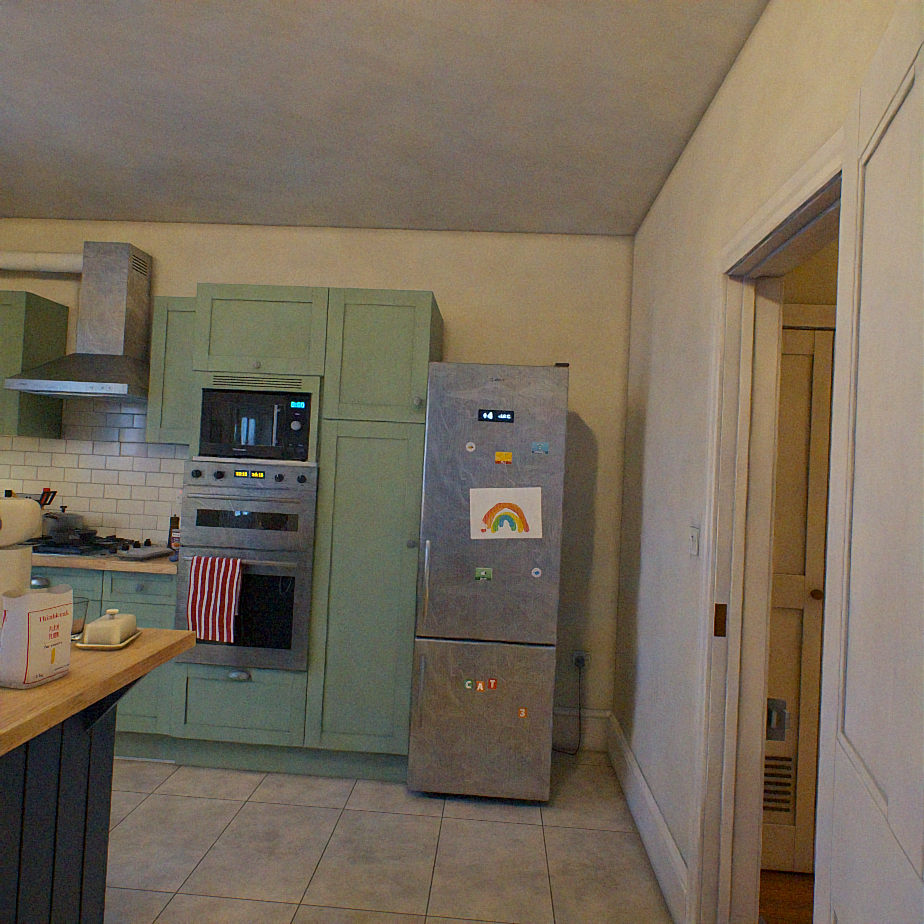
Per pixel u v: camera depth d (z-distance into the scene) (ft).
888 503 2.674
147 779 9.454
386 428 9.658
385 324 9.722
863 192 3.264
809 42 4.920
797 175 4.843
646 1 5.836
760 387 6.436
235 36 6.606
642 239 10.755
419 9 6.084
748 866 6.333
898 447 2.580
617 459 11.410
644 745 8.934
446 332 11.635
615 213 10.532
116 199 11.002
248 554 9.652
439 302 11.655
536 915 6.959
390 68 7.006
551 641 9.170
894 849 2.355
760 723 6.359
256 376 9.801
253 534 9.655
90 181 10.324
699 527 6.996
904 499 2.412
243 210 11.202
